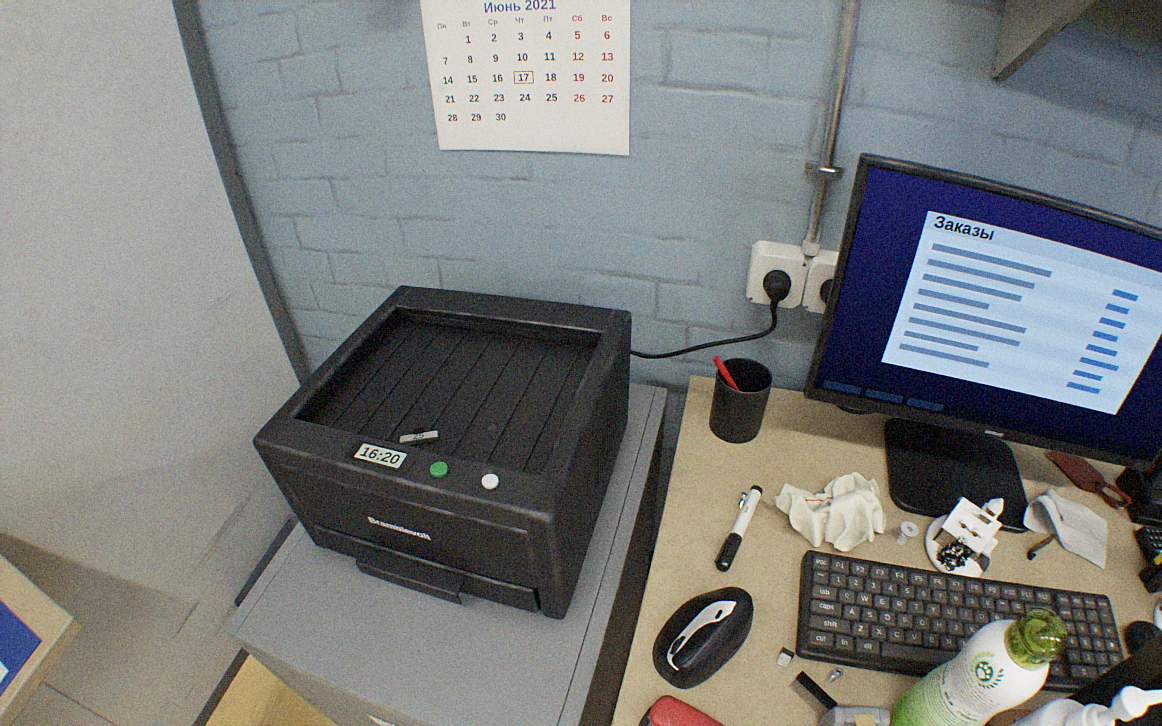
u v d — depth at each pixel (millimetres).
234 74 778
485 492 494
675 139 691
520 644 585
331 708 703
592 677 554
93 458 686
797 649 517
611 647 715
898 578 555
